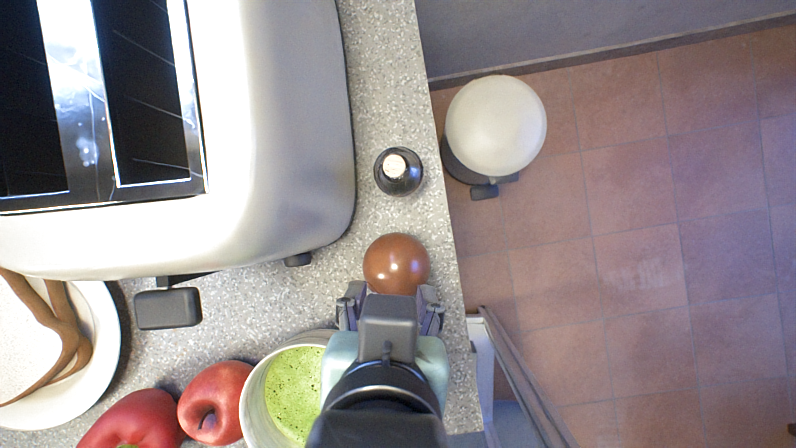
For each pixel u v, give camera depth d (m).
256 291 0.352
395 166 0.238
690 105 1.186
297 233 0.205
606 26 0.952
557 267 1.239
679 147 1.196
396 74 0.333
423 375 0.143
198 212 0.154
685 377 1.243
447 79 1.127
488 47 0.964
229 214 0.154
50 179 0.179
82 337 0.350
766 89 1.173
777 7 1.028
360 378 0.124
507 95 0.840
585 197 1.220
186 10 0.149
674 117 1.191
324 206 0.236
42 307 0.333
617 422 1.264
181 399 0.308
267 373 0.312
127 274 0.169
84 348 0.345
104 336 0.346
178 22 0.149
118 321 0.342
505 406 1.276
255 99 0.153
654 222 1.215
